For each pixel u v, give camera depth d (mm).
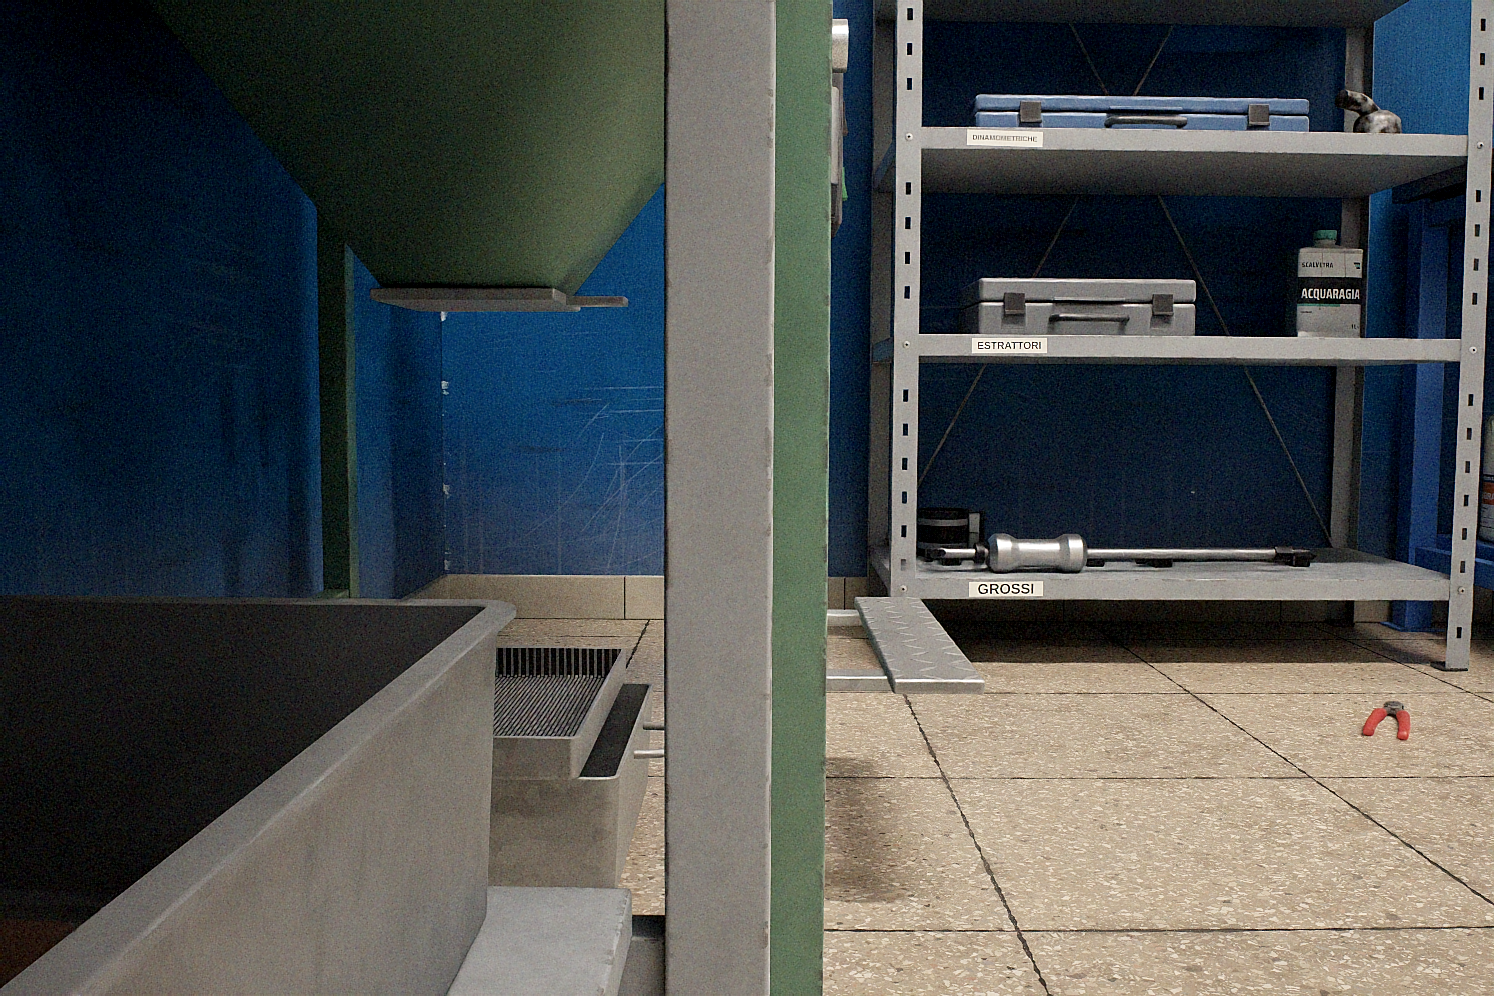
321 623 552
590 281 2313
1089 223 2296
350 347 1568
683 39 570
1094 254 2301
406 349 2100
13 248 976
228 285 1387
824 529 720
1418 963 918
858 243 2303
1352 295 2106
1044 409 2324
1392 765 1422
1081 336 1881
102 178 1111
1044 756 1464
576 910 572
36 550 1013
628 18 888
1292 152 1857
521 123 954
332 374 1555
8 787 556
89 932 211
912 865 1122
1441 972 902
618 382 2327
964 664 1022
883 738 1541
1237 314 2307
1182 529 2339
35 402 1010
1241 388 2318
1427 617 2253
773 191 576
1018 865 1122
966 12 2191
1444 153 1854
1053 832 1207
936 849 1162
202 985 255
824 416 715
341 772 315
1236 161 1929
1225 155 1883
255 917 282
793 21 698
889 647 1091
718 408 583
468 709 496
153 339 1213
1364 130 1929
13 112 972
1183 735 1555
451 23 891
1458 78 2269
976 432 2329
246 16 887
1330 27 2238
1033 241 2300
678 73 571
